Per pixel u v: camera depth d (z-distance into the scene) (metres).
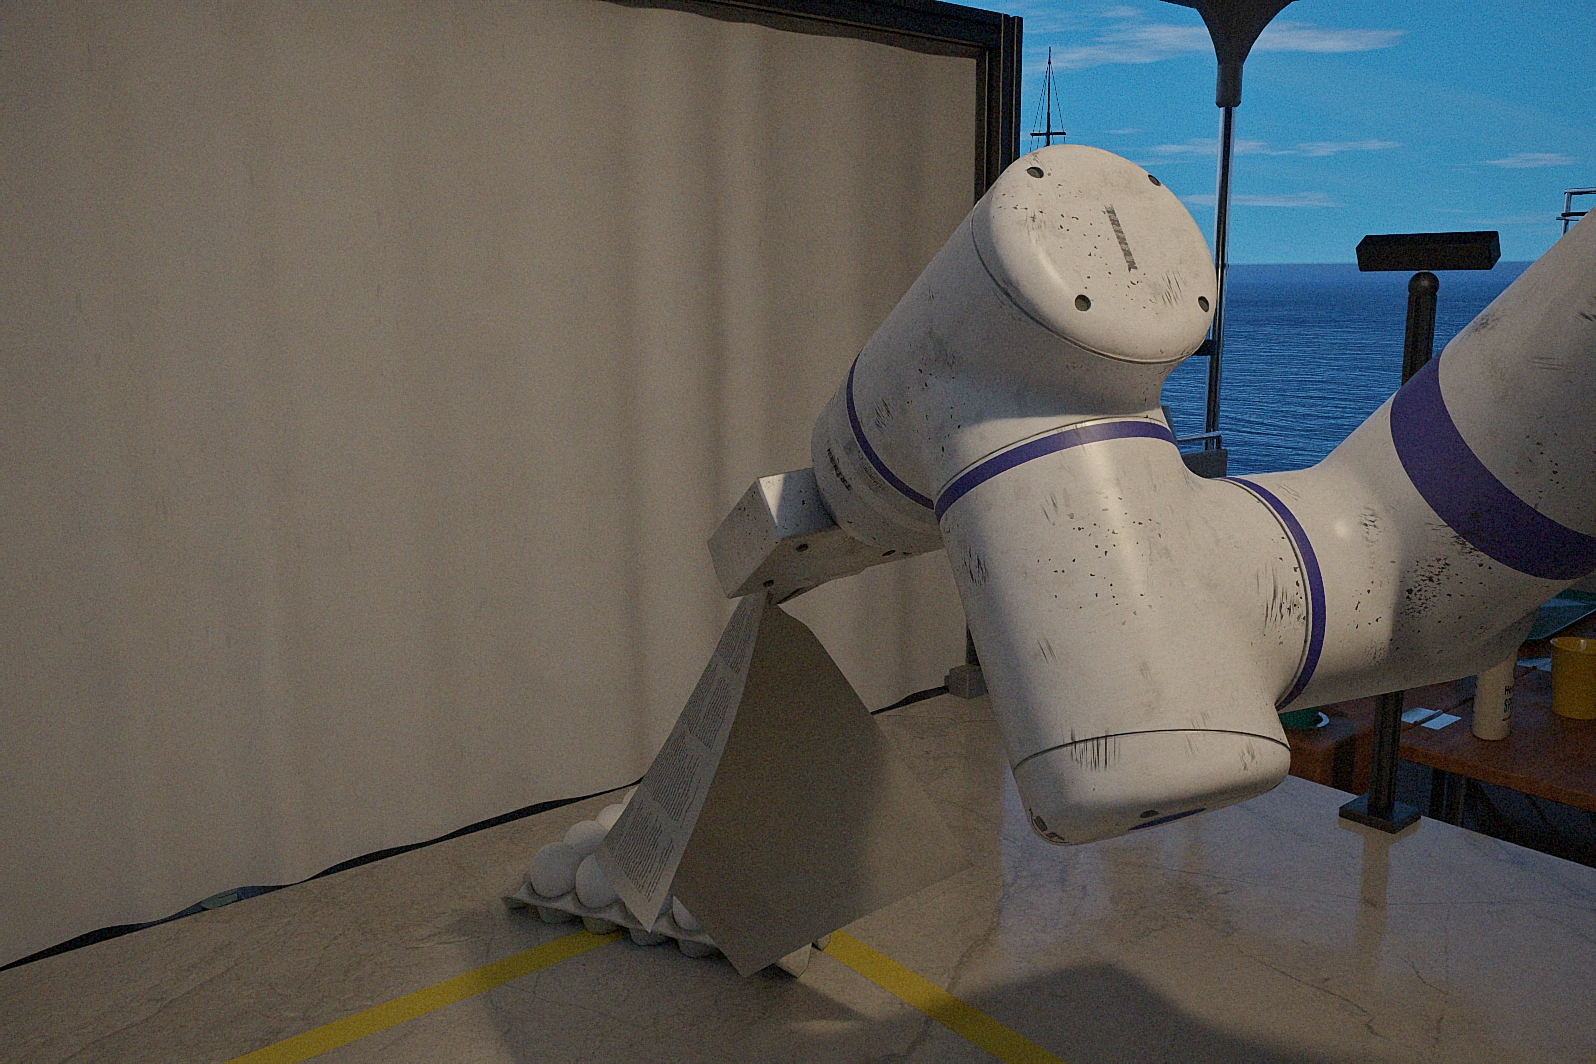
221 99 1.073
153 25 1.043
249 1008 0.991
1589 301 0.406
